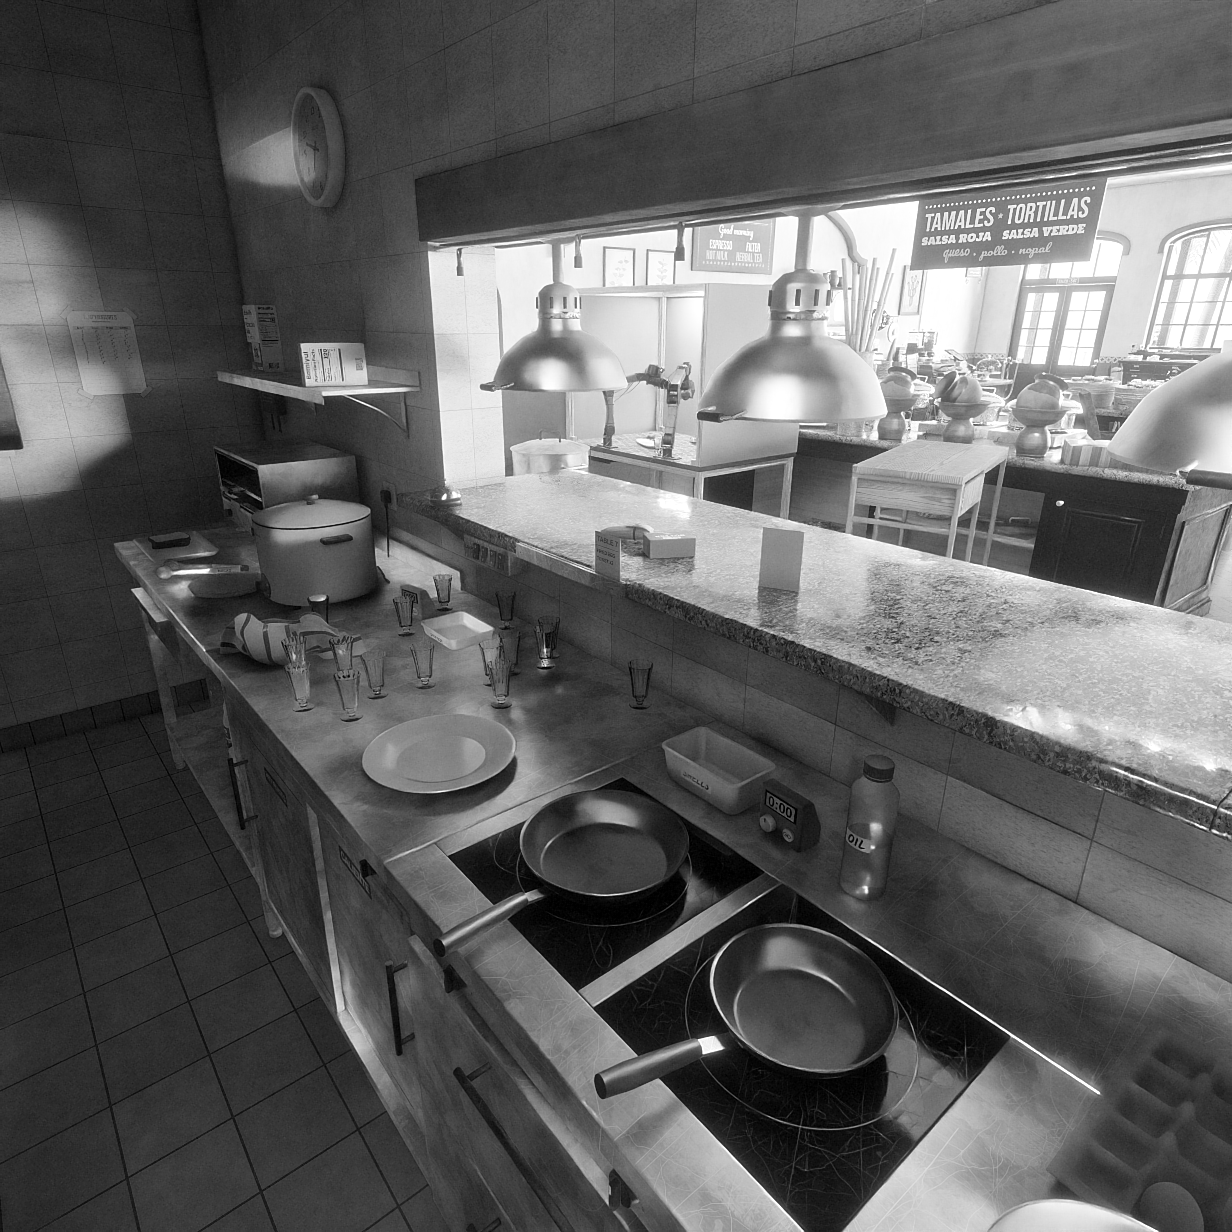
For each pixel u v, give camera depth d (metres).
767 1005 0.909
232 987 2.069
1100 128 0.847
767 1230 0.692
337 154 2.247
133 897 2.387
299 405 3.028
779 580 1.437
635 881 1.106
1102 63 0.834
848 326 5.004
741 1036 0.867
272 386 2.352
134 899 2.379
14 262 2.788
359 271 2.365
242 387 3.348
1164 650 1.182
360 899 1.501
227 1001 2.027
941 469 3.666
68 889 2.422
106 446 3.104
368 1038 1.692
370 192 2.200
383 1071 1.641
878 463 3.816
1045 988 0.941
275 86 2.533
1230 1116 0.782
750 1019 0.891
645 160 1.353
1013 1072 0.837
